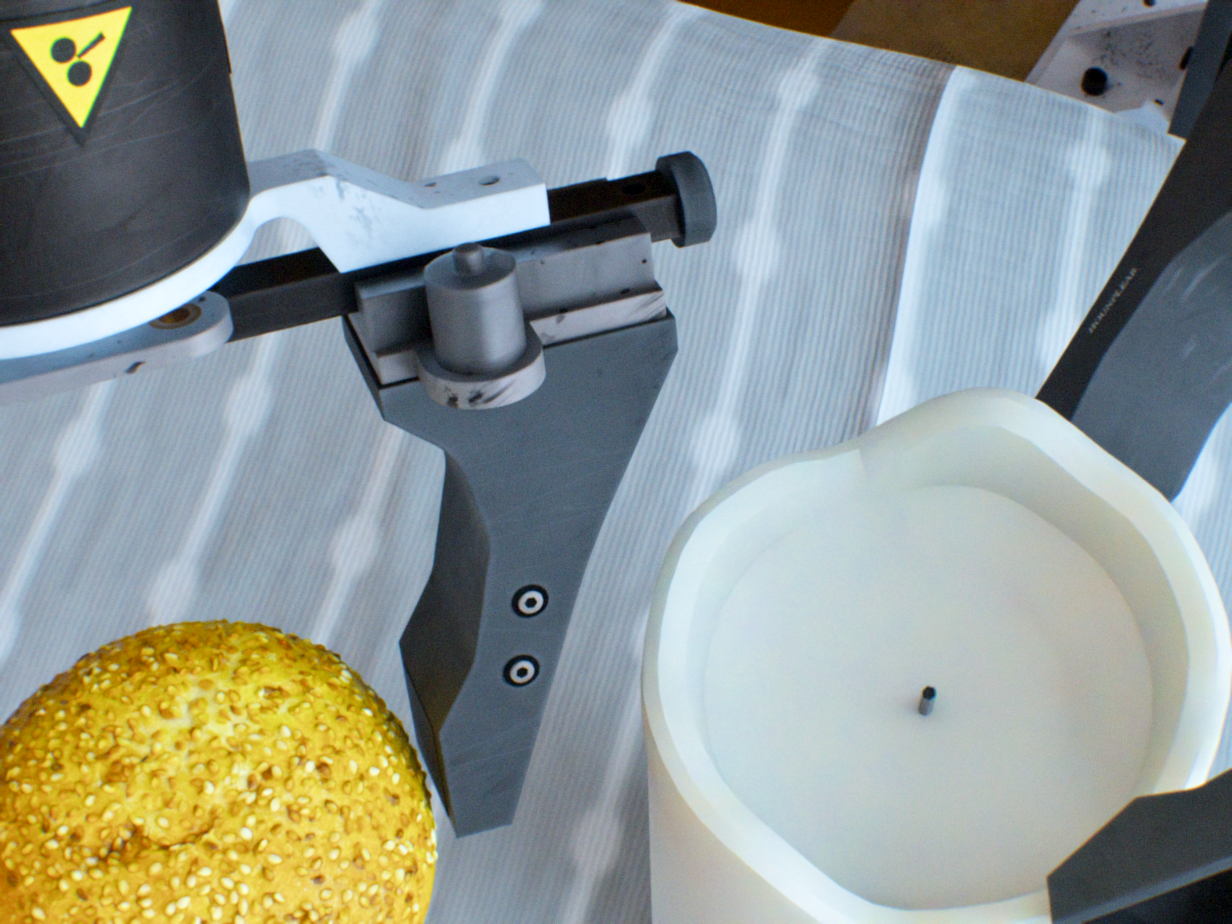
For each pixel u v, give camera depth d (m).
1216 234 0.375
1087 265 0.566
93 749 0.340
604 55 0.597
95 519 0.558
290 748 0.342
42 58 0.266
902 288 0.569
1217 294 0.384
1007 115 0.592
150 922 0.329
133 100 0.275
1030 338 0.563
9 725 0.352
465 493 0.343
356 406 0.570
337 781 0.343
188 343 0.293
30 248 0.276
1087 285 0.564
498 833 0.523
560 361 0.323
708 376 0.569
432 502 0.558
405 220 0.315
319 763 0.342
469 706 0.346
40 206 0.274
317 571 0.551
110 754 0.339
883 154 0.581
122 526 0.557
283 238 0.588
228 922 0.330
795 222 0.576
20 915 0.334
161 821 0.333
